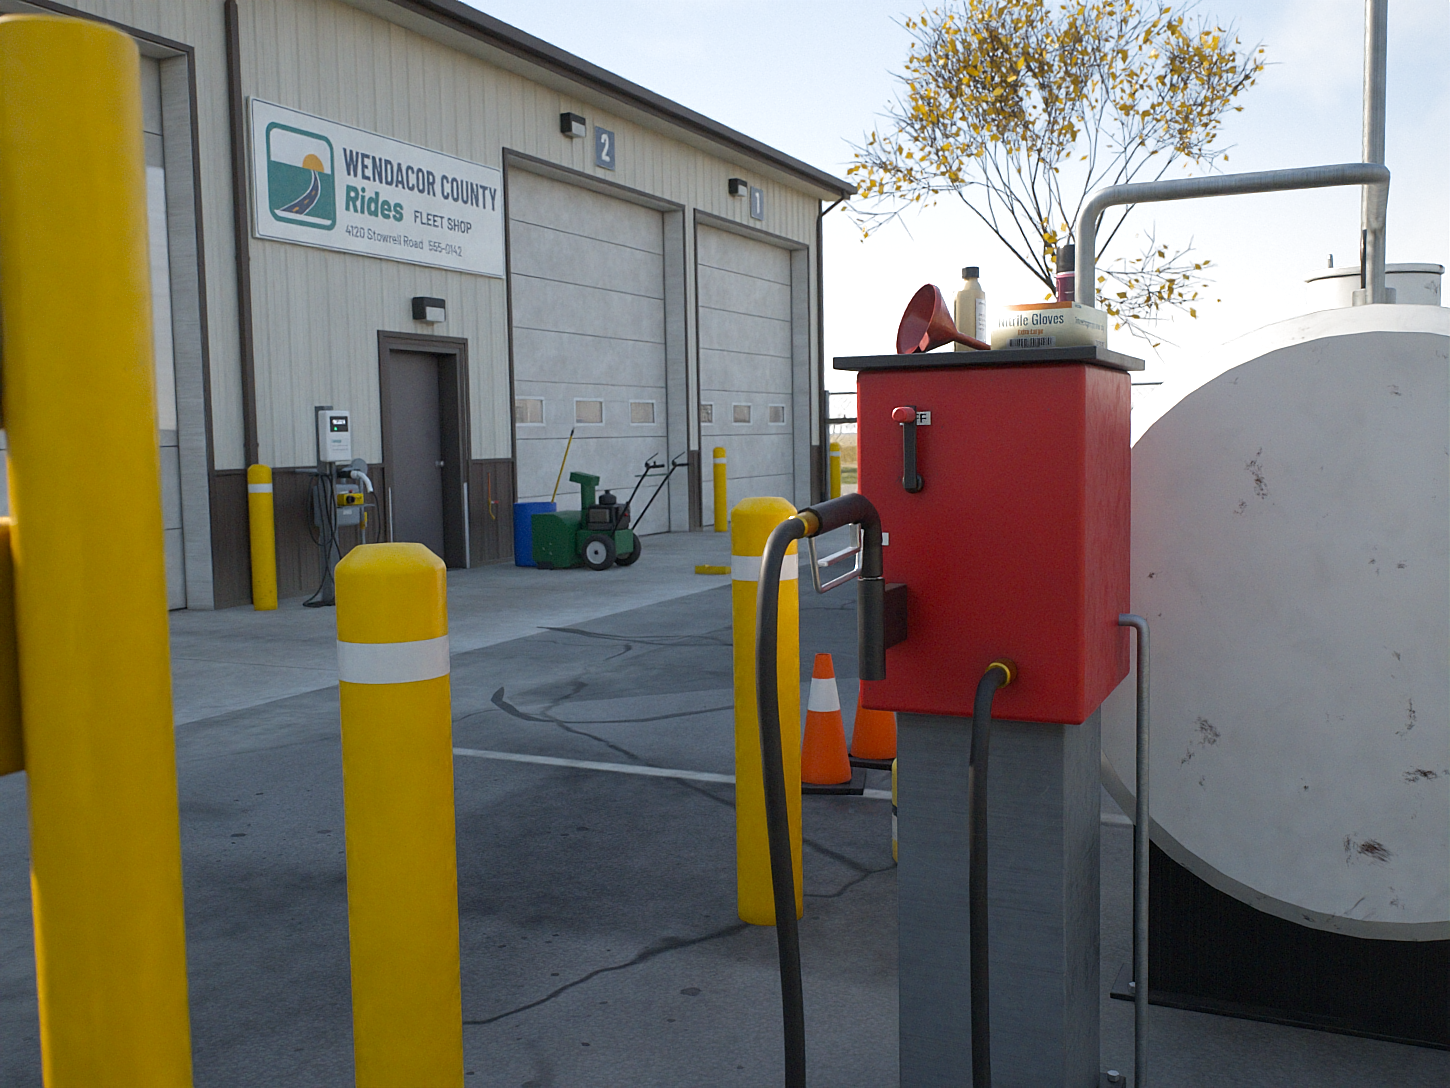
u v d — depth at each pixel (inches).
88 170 27.33
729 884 145.22
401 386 481.06
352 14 442.35
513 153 525.53
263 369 409.10
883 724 195.96
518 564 508.37
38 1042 109.82
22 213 27.10
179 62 381.25
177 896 29.72
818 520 69.92
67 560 27.66
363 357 450.12
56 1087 28.75
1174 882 113.35
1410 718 93.70
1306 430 95.08
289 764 202.97
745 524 130.21
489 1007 114.96
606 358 615.49
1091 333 83.72
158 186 32.49
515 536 508.97
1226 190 85.78
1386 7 152.51
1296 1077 100.03
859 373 84.20
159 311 32.58
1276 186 84.54
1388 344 92.45
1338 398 94.04
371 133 448.91
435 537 500.24
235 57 392.78
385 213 456.01
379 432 458.10
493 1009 114.55
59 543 27.63
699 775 191.89
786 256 805.28
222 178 393.29
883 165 1202.91
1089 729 90.42
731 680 265.38
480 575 478.04
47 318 27.27
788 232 780.19
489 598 408.83
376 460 456.95
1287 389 95.39
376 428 456.51
